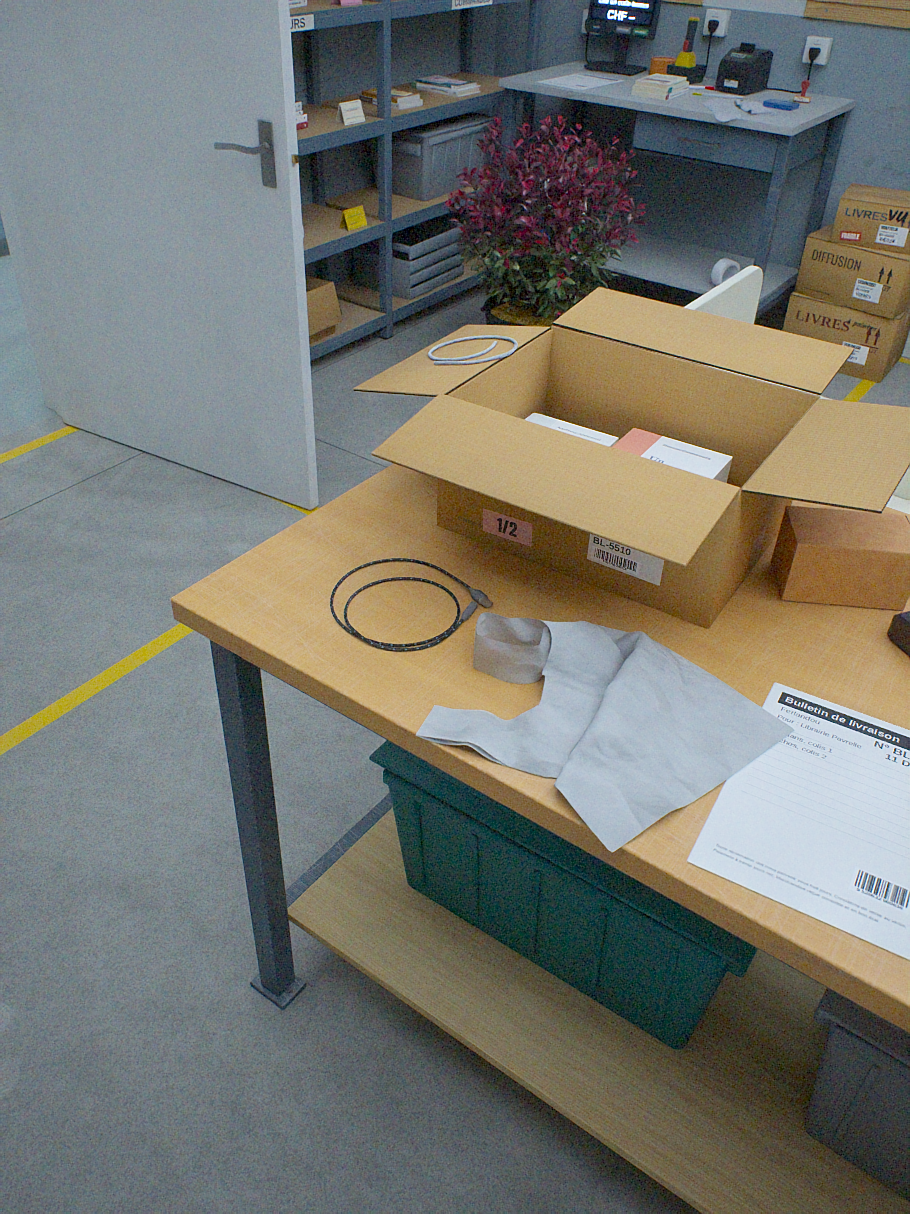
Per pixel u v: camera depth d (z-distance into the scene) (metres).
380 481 1.482
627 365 1.437
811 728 1.085
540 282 3.416
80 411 3.333
